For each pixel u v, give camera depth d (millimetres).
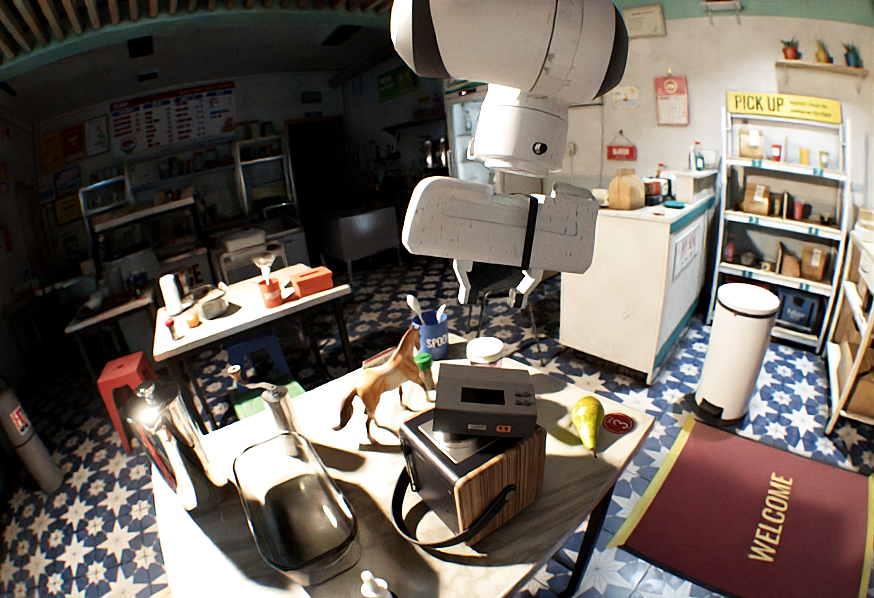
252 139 4666
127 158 3656
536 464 425
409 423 449
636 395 1694
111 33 1378
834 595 377
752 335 1203
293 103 5214
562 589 837
